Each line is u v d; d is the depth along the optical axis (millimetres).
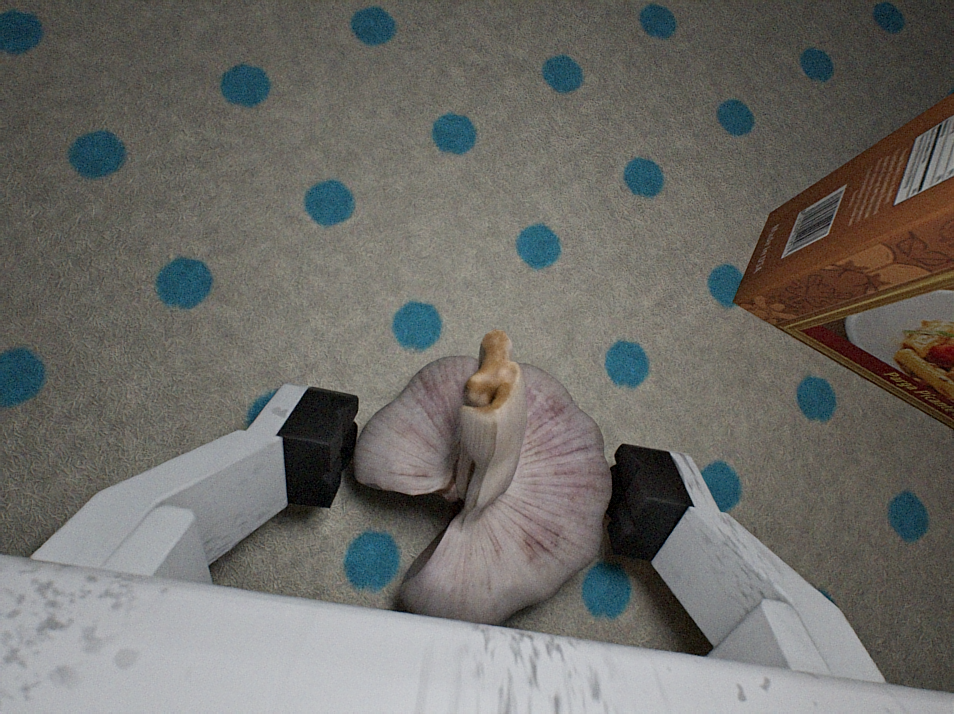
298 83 129
